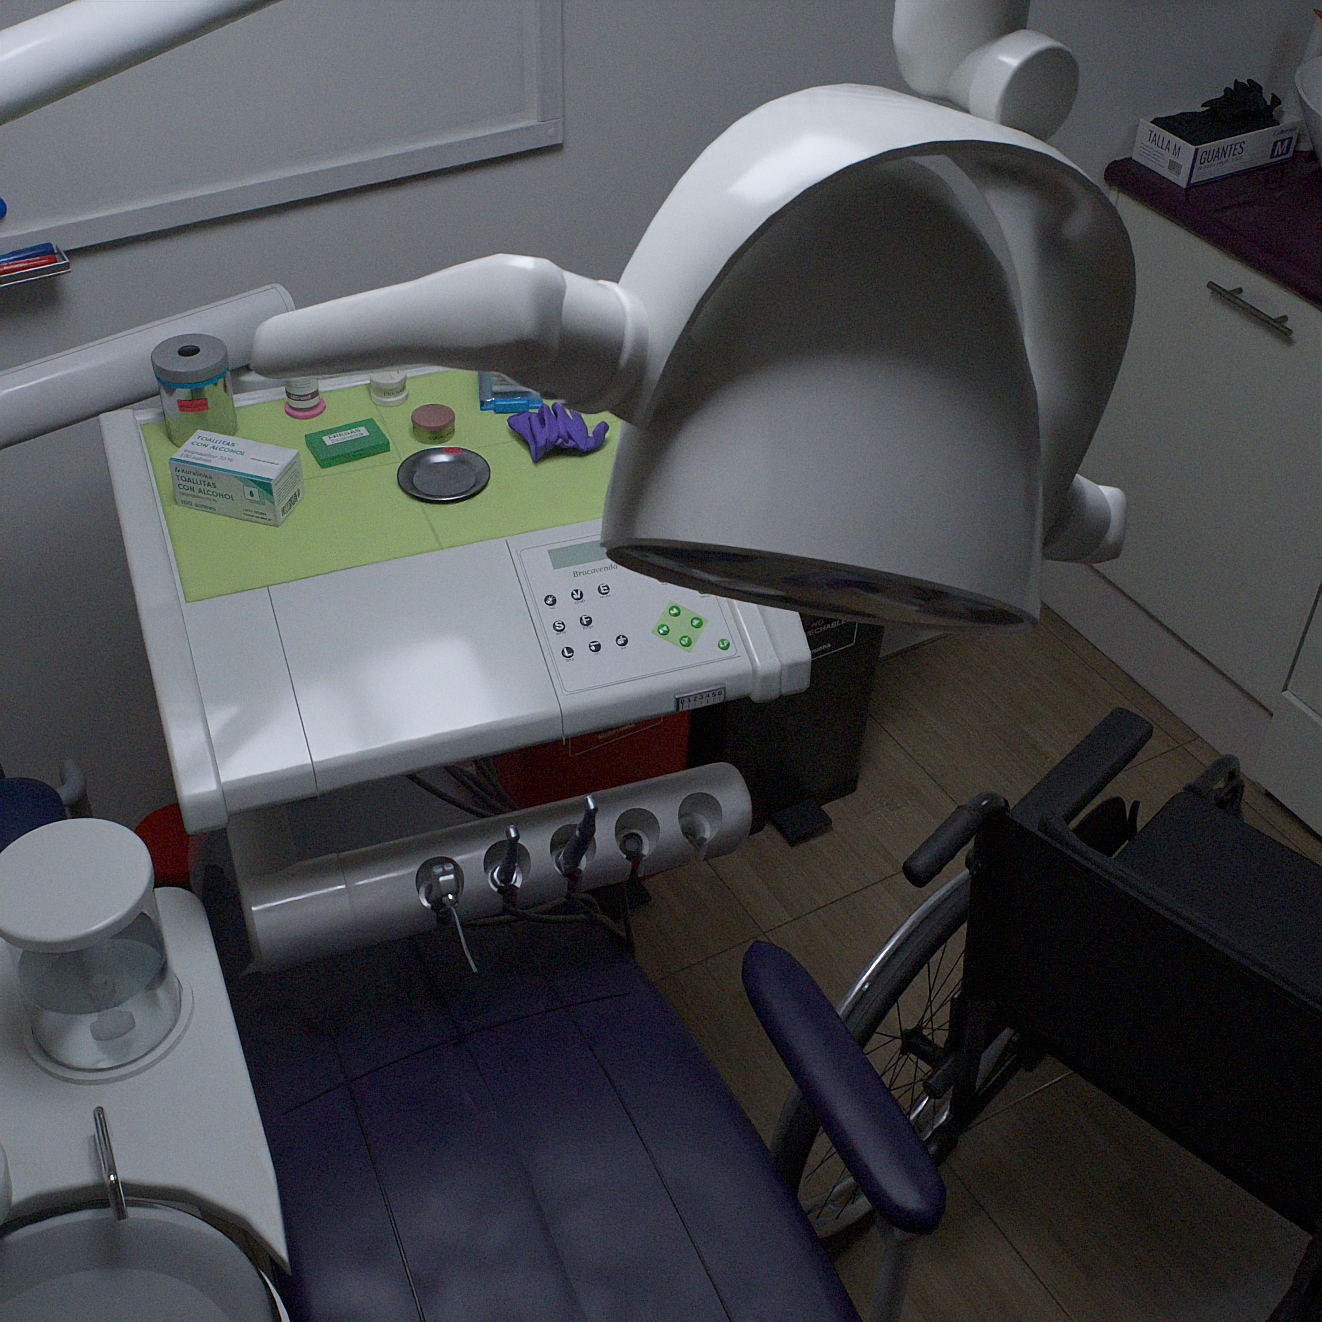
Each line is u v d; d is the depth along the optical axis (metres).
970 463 0.633
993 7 0.634
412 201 2.142
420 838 1.639
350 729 1.470
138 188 1.937
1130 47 2.626
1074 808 1.940
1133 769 3.000
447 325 0.552
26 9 1.761
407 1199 1.598
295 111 1.979
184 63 1.879
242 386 1.852
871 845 2.845
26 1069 1.414
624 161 2.271
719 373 0.595
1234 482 2.756
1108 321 0.711
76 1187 1.336
